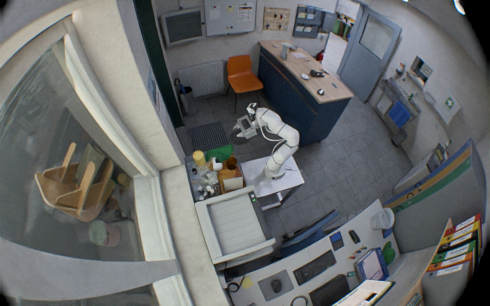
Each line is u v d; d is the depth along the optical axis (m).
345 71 3.319
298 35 2.346
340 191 2.075
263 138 2.547
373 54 2.322
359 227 1.138
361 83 2.972
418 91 1.721
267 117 0.962
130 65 0.511
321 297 0.799
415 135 2.061
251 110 0.949
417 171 1.484
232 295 0.927
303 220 1.901
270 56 2.260
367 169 2.238
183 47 2.078
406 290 0.423
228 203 1.008
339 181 2.156
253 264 1.647
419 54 1.360
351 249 1.045
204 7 1.655
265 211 1.982
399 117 2.053
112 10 0.314
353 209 1.921
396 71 2.010
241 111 2.840
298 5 1.871
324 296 0.800
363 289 0.648
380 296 0.457
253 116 1.000
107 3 0.284
